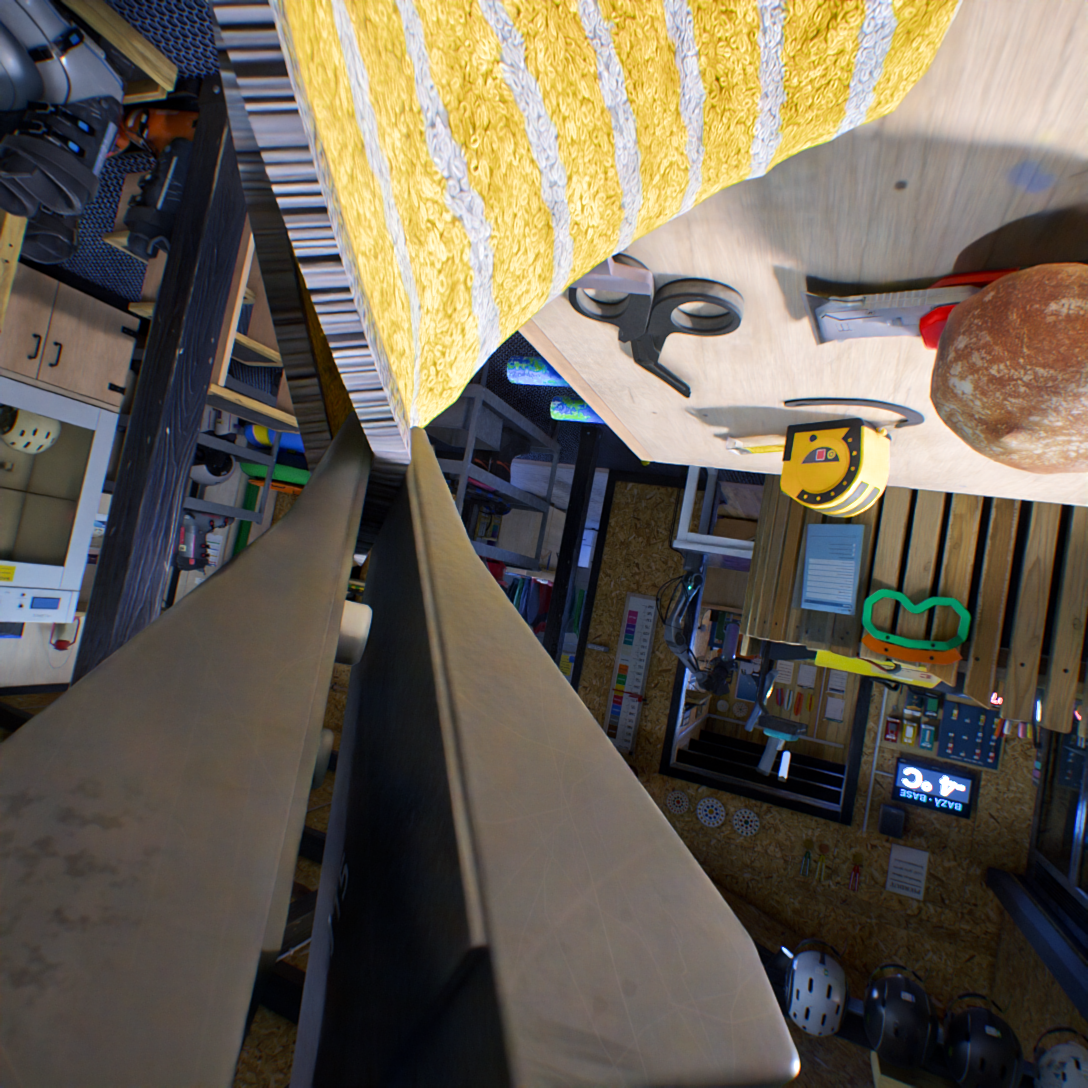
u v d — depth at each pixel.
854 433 0.493
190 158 1.504
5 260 1.607
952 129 0.211
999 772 4.089
